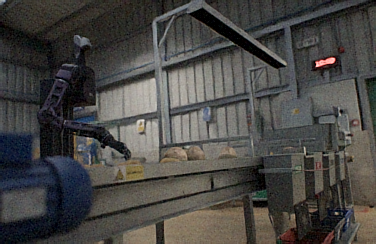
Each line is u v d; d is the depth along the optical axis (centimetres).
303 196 176.6
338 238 246.0
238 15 658.2
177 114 736.6
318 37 558.2
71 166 53.0
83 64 186.0
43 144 171.8
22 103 1011.3
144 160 725.8
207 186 130.6
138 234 389.8
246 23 643.5
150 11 816.5
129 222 91.9
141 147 801.2
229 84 656.6
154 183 103.2
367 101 498.3
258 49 282.9
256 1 633.8
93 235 81.2
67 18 945.9
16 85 1006.3
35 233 47.7
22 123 1002.3
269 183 167.8
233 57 658.9
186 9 209.9
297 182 168.5
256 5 633.1
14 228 43.9
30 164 48.7
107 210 85.9
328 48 544.1
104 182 79.5
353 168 502.3
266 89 605.5
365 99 498.8
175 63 735.6
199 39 713.4
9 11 930.9
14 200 42.9
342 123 503.1
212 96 680.2
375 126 501.3
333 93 528.2
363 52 511.3
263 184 182.0
